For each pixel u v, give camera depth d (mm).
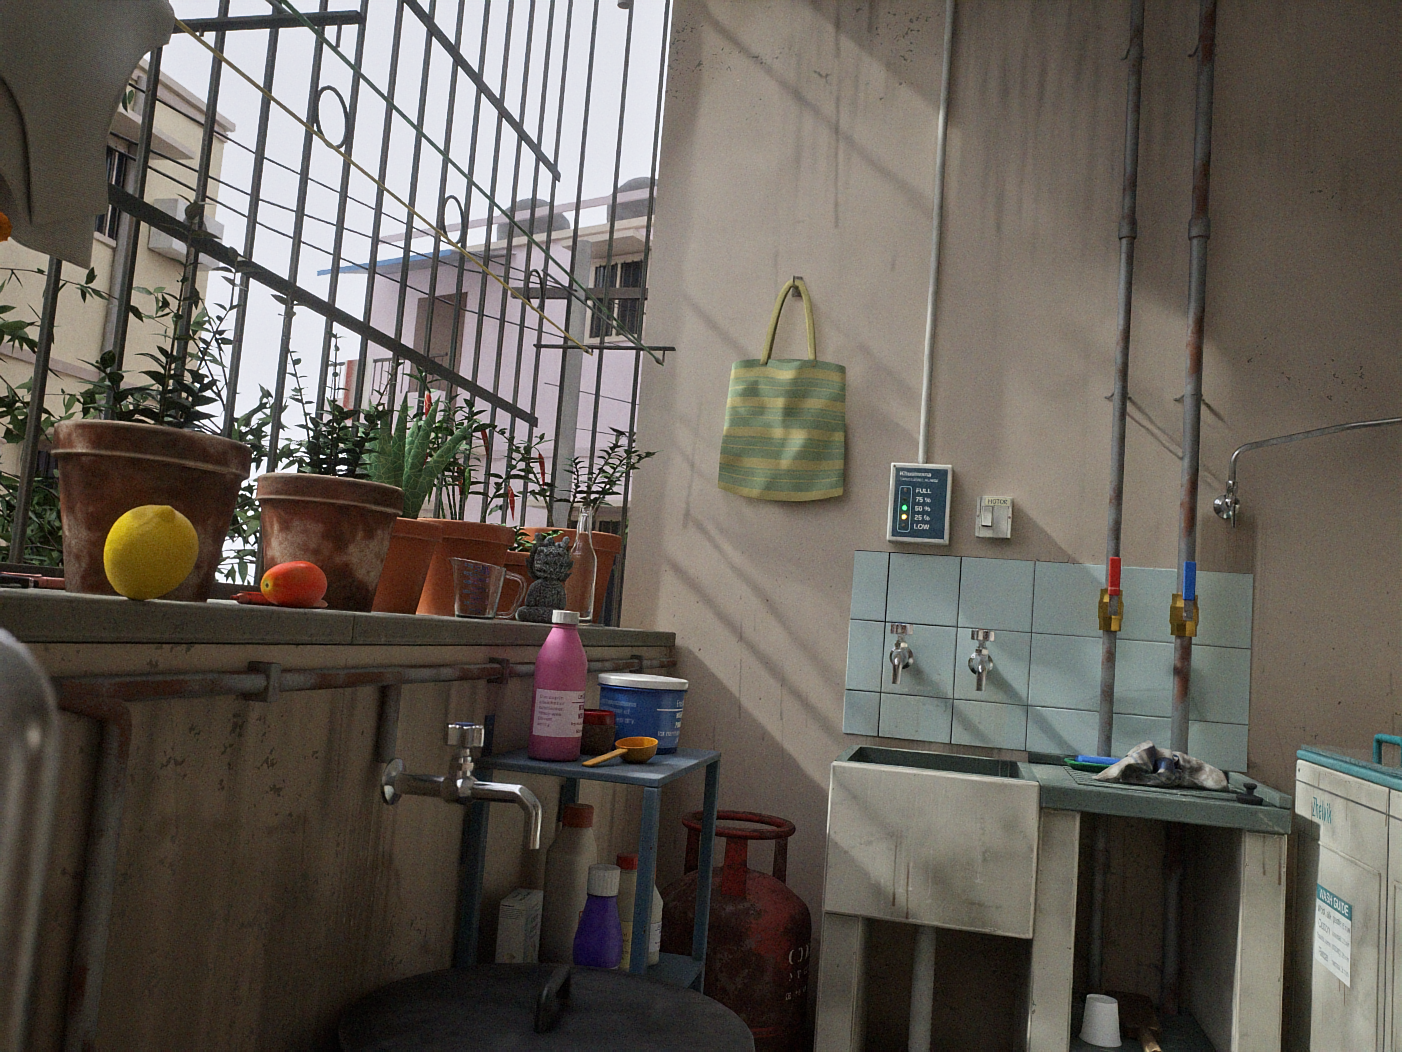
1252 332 2344
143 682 876
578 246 7813
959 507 2439
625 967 1624
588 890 1548
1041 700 2356
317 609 1241
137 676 876
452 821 1485
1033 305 2449
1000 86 2516
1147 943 2265
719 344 2598
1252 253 2360
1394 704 2213
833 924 2037
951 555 2432
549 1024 1167
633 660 2207
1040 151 2481
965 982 2334
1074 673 2347
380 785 1292
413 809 1375
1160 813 1917
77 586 1004
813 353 2503
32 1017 814
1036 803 1963
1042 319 2442
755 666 2500
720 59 2672
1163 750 2048
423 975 1318
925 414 2452
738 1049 1164
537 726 1553
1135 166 2378
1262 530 2299
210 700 988
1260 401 2326
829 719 2452
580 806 1780
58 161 1042
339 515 1298
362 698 1242
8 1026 219
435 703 1417
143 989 926
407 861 1367
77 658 836
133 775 901
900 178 2545
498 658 1567
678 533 2572
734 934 2064
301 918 1148
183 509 1016
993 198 2493
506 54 2400
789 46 2637
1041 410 2422
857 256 2548
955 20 2555
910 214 2531
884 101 2572
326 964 1200
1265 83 2391
